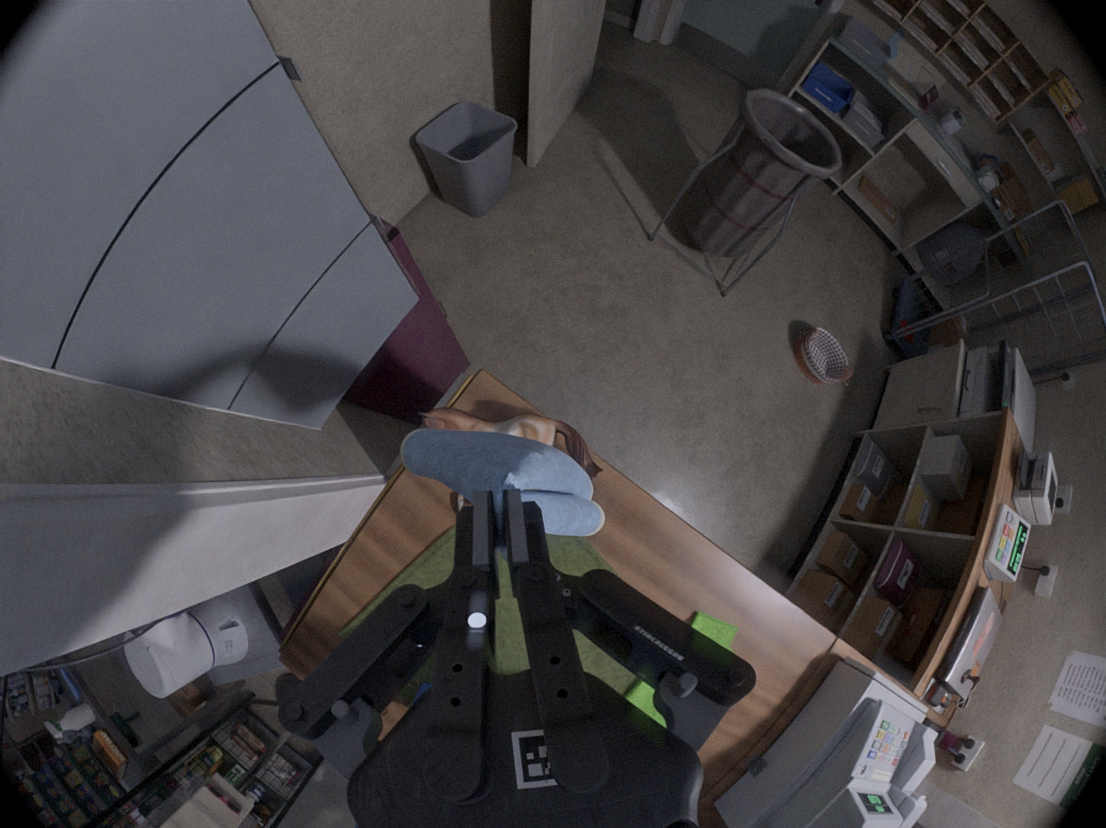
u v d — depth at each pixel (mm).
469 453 189
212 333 224
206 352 228
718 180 1129
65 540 65
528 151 1494
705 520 1453
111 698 996
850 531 1277
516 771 58
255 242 214
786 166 858
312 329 349
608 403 1487
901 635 811
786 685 504
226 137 133
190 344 207
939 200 1291
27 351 68
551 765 54
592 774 52
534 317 1512
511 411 538
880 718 349
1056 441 578
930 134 893
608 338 1519
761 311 1585
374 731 70
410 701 467
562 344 1505
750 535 1455
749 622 518
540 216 1574
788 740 458
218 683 597
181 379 214
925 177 1334
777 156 825
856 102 1224
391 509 512
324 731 63
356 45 663
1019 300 893
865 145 1289
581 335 1514
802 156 989
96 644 1063
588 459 493
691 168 1671
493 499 138
